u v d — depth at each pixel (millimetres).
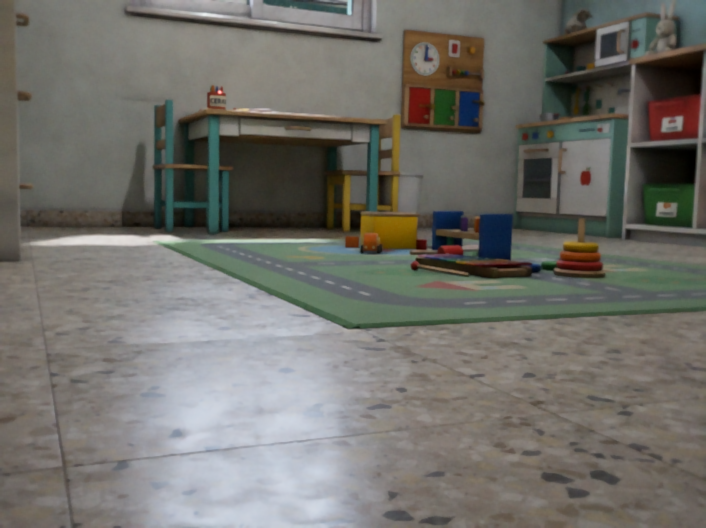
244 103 3732
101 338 960
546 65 4201
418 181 3828
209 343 943
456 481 512
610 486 510
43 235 2825
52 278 1554
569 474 530
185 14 3553
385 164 4049
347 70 3919
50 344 918
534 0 4303
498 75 4260
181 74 3606
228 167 3283
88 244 2452
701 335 1079
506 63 4273
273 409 668
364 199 4022
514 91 4310
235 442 580
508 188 4355
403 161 4088
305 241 2766
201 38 3625
